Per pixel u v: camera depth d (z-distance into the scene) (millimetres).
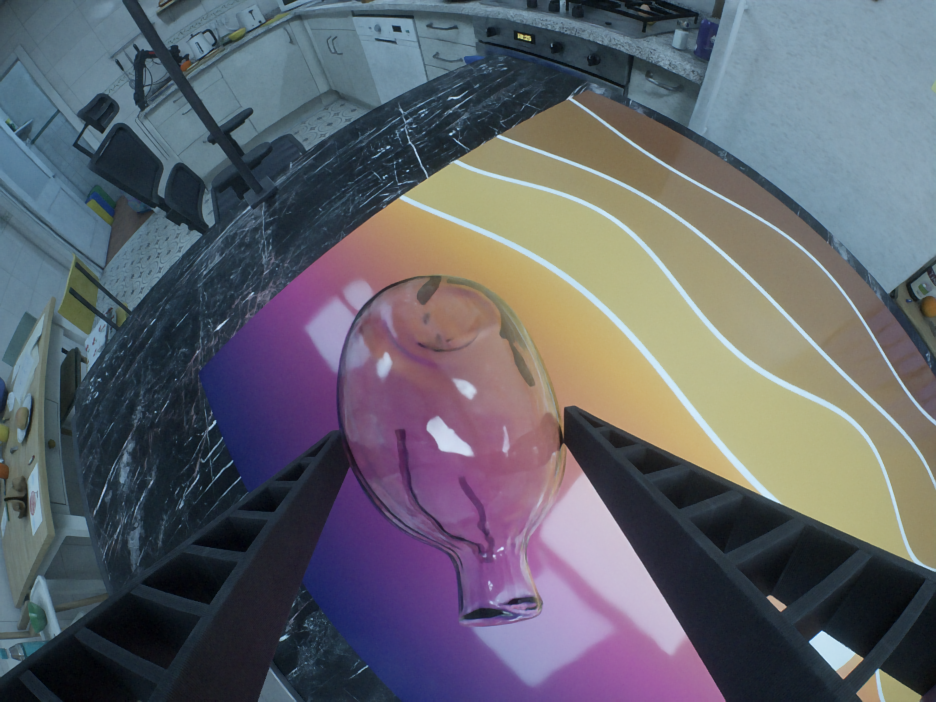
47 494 480
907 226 250
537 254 391
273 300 421
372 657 242
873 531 187
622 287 360
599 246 385
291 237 465
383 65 1424
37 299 1257
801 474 245
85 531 580
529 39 752
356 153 530
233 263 468
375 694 225
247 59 1551
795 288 327
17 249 1100
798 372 287
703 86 470
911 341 254
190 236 1906
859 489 215
